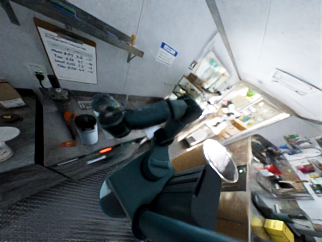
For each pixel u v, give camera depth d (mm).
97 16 467
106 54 616
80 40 489
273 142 2468
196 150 1232
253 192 990
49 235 720
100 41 549
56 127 524
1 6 339
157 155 412
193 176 322
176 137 2308
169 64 947
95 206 930
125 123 218
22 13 368
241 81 2710
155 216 237
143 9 528
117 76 779
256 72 1559
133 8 506
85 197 937
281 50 765
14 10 356
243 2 575
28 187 608
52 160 430
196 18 711
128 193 329
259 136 2635
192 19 702
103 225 876
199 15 704
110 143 611
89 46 529
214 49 1119
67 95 552
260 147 2392
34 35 422
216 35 943
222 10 721
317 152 1623
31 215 738
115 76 770
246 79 2447
